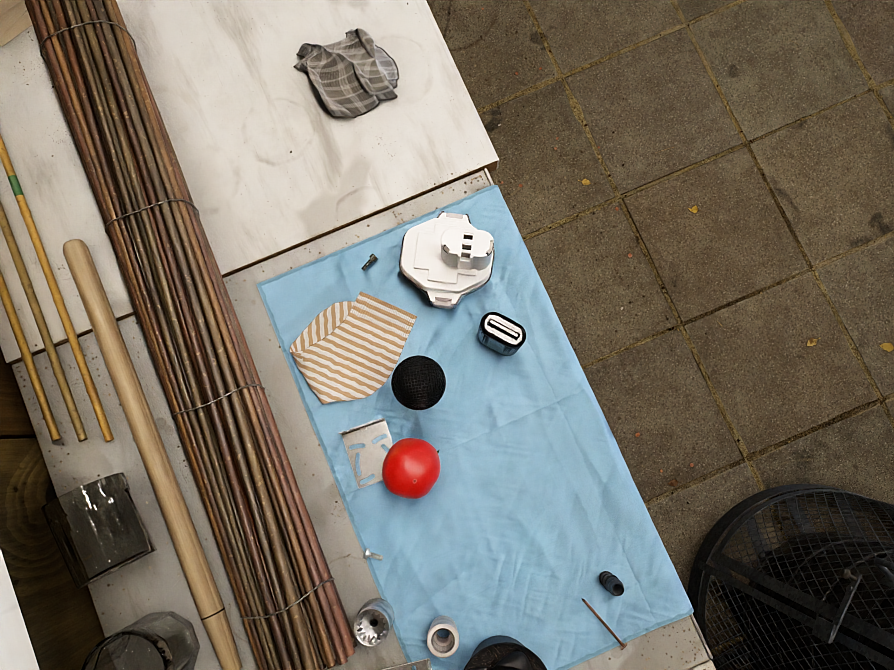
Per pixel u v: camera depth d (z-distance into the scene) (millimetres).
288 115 836
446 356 800
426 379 631
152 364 802
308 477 783
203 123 835
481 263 726
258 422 716
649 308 1764
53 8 753
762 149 1819
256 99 839
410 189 822
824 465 1709
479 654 694
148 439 764
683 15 1872
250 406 716
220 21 853
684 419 1727
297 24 852
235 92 840
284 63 845
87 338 806
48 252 814
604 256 1784
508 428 788
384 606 741
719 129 1828
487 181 829
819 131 1825
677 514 1695
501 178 1814
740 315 1760
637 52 1858
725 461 1712
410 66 843
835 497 1528
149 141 753
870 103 1834
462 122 833
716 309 1765
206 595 744
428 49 846
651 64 1854
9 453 739
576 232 1793
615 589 728
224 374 712
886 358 1744
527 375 796
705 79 1847
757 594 1372
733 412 1728
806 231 1790
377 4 855
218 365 726
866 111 1831
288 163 828
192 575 746
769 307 1763
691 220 1795
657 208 1800
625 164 1817
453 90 839
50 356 789
